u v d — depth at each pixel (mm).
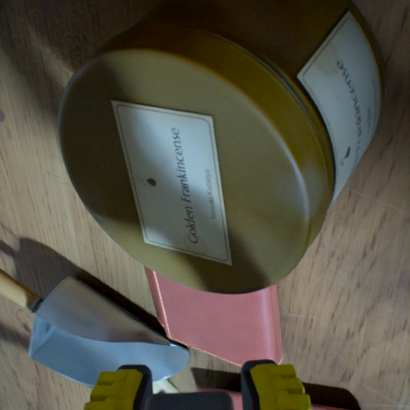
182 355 476
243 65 227
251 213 252
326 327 389
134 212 283
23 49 368
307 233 245
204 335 418
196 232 272
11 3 352
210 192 255
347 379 408
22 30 360
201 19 241
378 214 323
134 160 264
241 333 396
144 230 287
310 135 234
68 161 283
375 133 296
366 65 265
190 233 274
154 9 263
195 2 251
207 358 465
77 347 499
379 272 345
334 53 252
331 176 250
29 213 460
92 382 488
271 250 259
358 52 262
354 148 266
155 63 230
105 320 447
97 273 466
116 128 258
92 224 434
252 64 229
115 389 268
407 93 280
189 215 268
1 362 628
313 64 244
